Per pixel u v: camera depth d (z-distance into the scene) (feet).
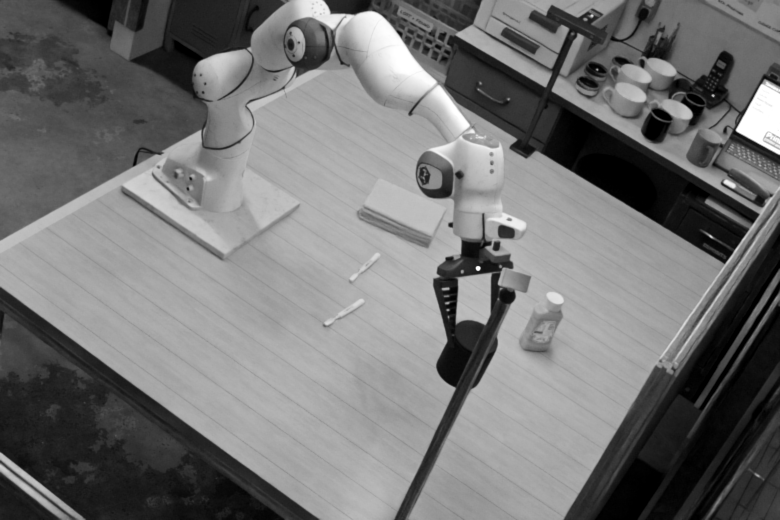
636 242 11.140
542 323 9.366
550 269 10.428
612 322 10.122
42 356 11.400
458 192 7.422
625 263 10.832
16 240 8.780
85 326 8.332
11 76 14.581
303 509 7.719
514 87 13.241
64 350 8.368
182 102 15.217
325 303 9.246
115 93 14.943
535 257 10.495
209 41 15.533
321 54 8.007
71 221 9.096
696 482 9.191
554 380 9.352
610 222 11.264
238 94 8.910
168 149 10.137
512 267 7.656
